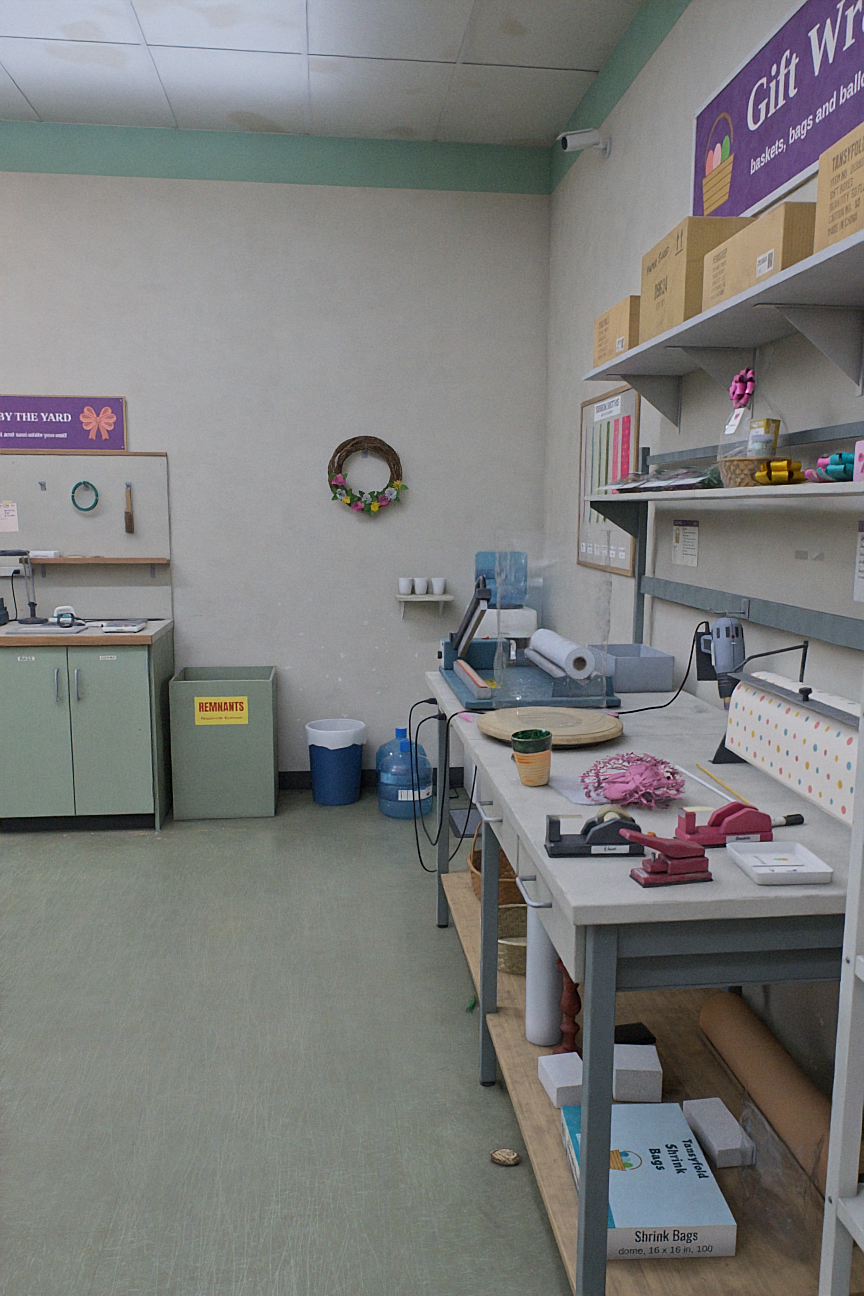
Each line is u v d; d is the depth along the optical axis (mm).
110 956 3177
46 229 4544
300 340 4747
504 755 2197
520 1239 1953
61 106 4309
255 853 4133
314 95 4177
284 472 4832
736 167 2628
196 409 4739
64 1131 2284
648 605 3413
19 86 4107
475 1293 1818
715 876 1476
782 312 2012
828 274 1750
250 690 4523
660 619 3293
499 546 5010
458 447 4911
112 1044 2656
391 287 4759
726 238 2285
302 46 3727
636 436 3485
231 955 3188
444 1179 2127
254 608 4914
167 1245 1933
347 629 4984
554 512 4781
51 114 4397
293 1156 2200
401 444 4877
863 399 2044
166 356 4687
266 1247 1929
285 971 3080
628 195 3580
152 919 3464
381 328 4782
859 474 1673
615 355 2880
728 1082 2150
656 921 1385
